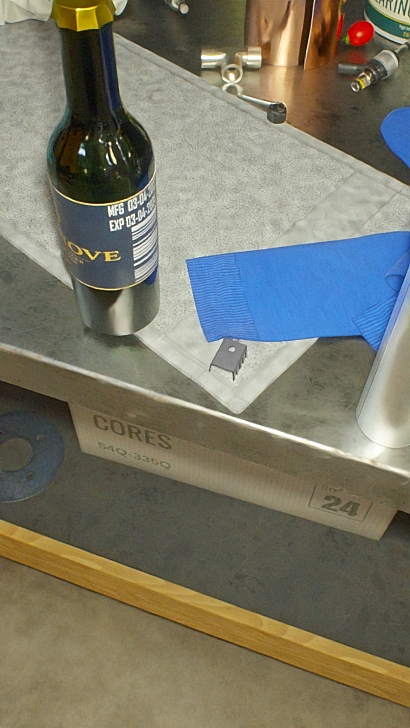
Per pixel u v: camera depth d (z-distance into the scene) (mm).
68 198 346
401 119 568
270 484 1003
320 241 485
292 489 993
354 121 569
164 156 533
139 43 629
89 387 435
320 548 1035
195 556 1025
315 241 485
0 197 505
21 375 454
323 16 572
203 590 997
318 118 570
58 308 452
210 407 412
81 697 1109
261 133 551
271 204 505
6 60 604
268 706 1106
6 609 1186
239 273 463
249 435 413
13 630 1167
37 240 481
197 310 444
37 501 1070
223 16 658
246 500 1070
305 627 970
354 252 475
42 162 528
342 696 1116
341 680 986
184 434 440
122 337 440
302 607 985
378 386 367
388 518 973
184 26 647
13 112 562
